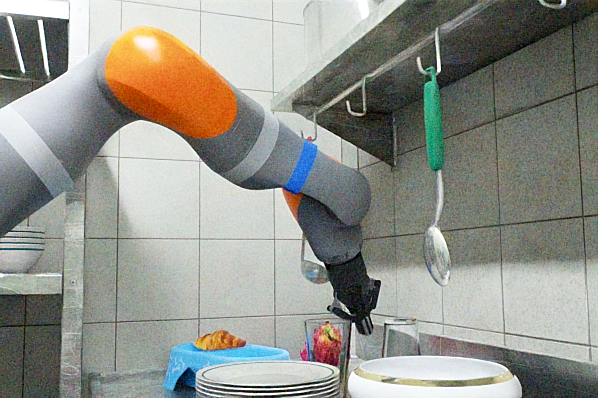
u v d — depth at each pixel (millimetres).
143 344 1478
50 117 802
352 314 1204
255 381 978
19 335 1387
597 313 925
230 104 905
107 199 1481
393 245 1523
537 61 1058
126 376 1406
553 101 1021
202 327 1531
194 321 1526
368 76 1141
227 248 1572
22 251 1163
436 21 965
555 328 1005
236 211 1590
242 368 1046
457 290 1265
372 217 1635
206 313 1538
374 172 1630
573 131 978
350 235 1117
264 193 1621
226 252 1570
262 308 1589
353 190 1054
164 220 1524
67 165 816
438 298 1330
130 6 1545
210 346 1290
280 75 1669
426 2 895
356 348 1648
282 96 1419
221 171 988
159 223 1519
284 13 1690
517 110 1104
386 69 1084
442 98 1333
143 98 828
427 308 1370
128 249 1487
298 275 1632
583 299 951
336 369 995
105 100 892
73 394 1020
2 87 1424
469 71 1216
